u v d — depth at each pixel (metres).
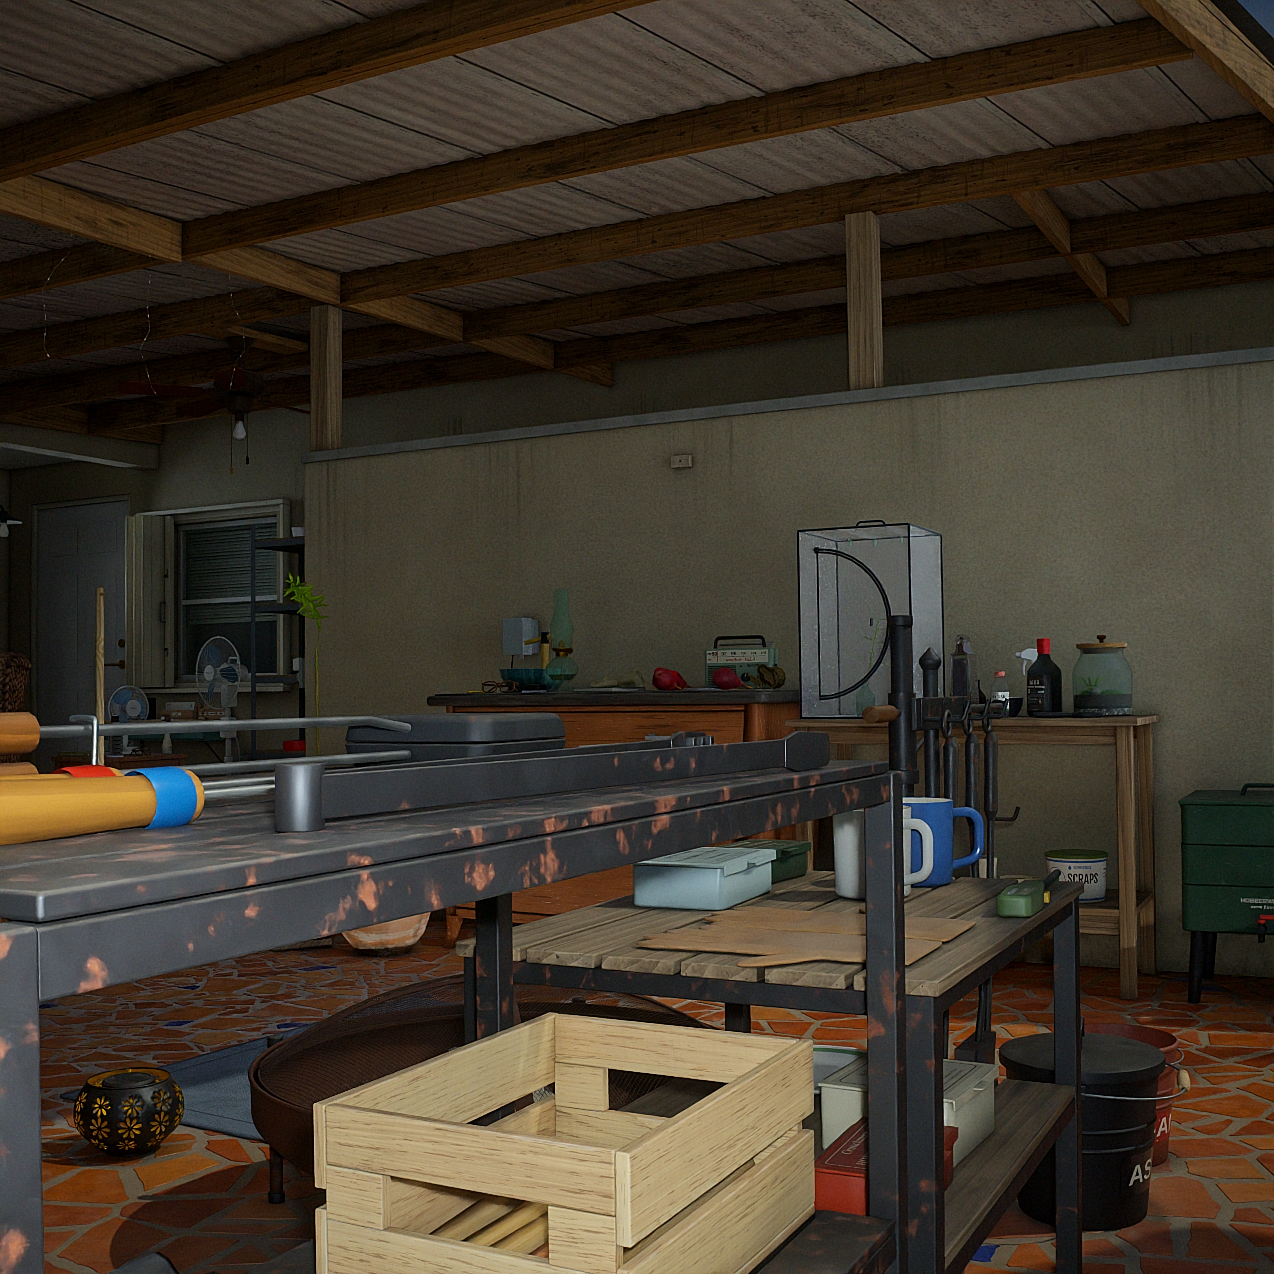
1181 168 4.631
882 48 3.624
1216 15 3.461
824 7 3.370
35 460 9.541
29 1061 0.348
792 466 4.735
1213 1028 3.439
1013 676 4.383
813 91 3.857
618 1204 0.740
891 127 4.207
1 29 3.358
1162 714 4.178
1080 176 4.365
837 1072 1.378
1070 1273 1.542
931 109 4.062
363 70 3.409
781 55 3.652
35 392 7.746
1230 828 3.679
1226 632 4.102
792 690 4.468
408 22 3.310
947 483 4.493
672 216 5.010
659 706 4.409
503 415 8.024
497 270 5.341
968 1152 1.315
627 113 4.043
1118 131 4.282
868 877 0.976
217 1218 2.272
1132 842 3.788
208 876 0.407
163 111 3.678
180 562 9.222
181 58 3.547
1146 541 4.211
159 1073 2.695
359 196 4.564
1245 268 5.678
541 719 0.972
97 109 3.797
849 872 1.477
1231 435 4.108
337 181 4.547
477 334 6.411
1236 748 4.080
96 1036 3.511
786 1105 0.930
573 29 3.456
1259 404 4.075
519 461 5.224
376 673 5.497
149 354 7.185
